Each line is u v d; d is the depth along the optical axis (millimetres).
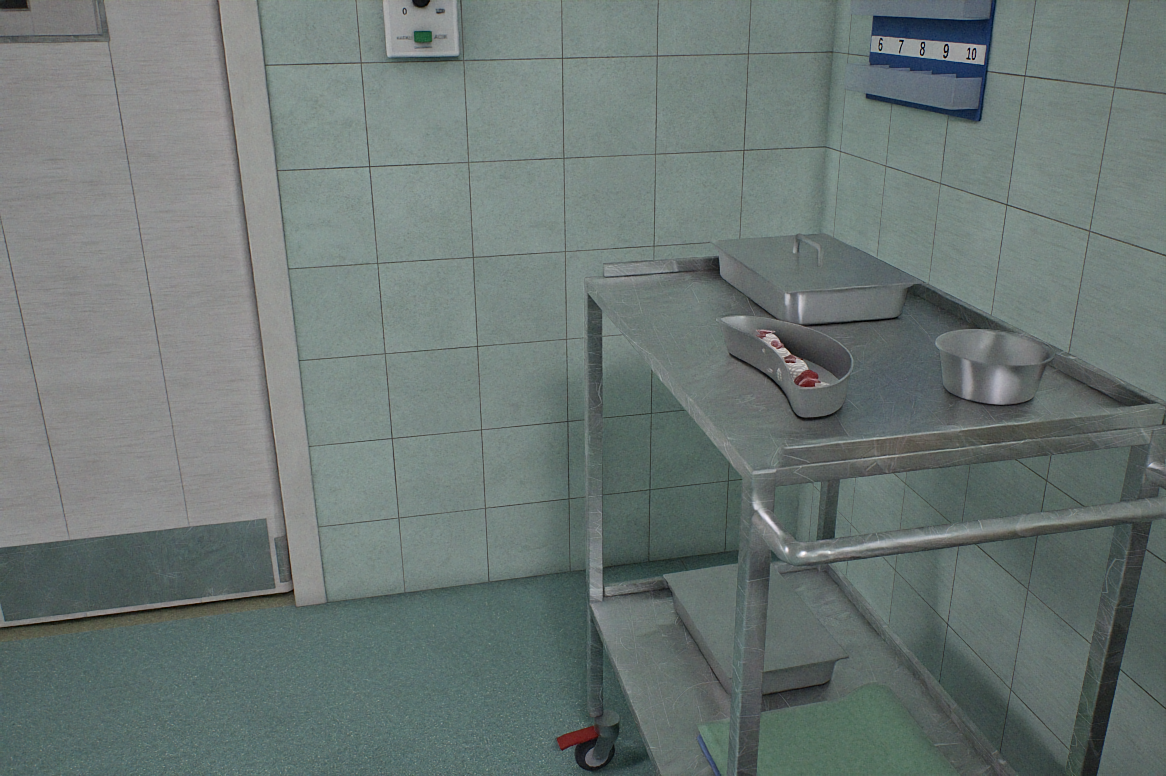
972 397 1088
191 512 2296
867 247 2128
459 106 2069
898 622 2139
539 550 2474
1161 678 1419
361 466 2296
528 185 2156
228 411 2233
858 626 1689
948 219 1829
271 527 2351
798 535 2614
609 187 2197
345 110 2023
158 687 2110
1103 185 1445
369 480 2312
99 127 1980
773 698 1521
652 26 2098
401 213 2118
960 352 1159
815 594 1779
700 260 1596
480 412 2313
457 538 2413
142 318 2124
